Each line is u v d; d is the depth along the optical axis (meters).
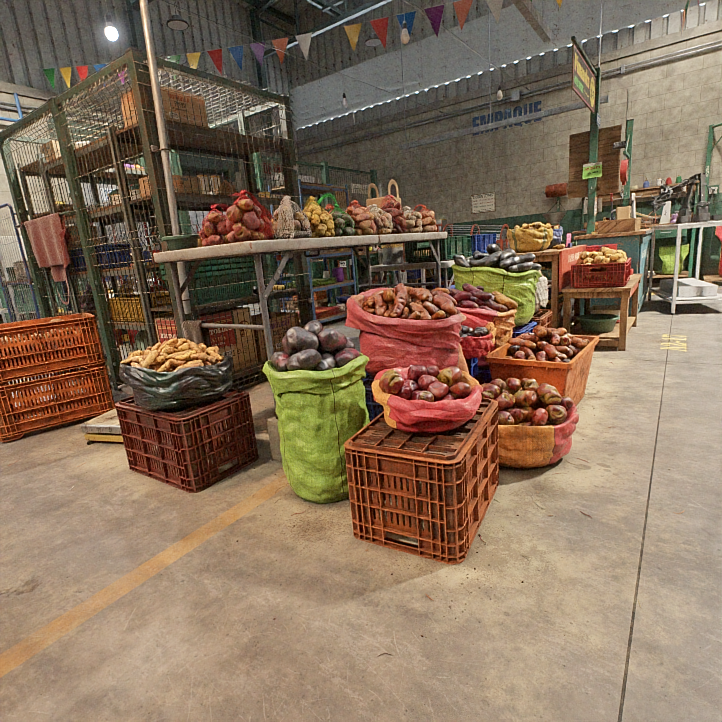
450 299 1.872
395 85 8.476
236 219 1.748
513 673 0.927
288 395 1.517
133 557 1.414
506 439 1.679
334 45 8.999
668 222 6.145
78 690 0.978
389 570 1.255
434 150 8.263
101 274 3.239
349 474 1.370
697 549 1.229
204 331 2.159
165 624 1.137
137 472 2.004
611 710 0.839
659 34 6.194
